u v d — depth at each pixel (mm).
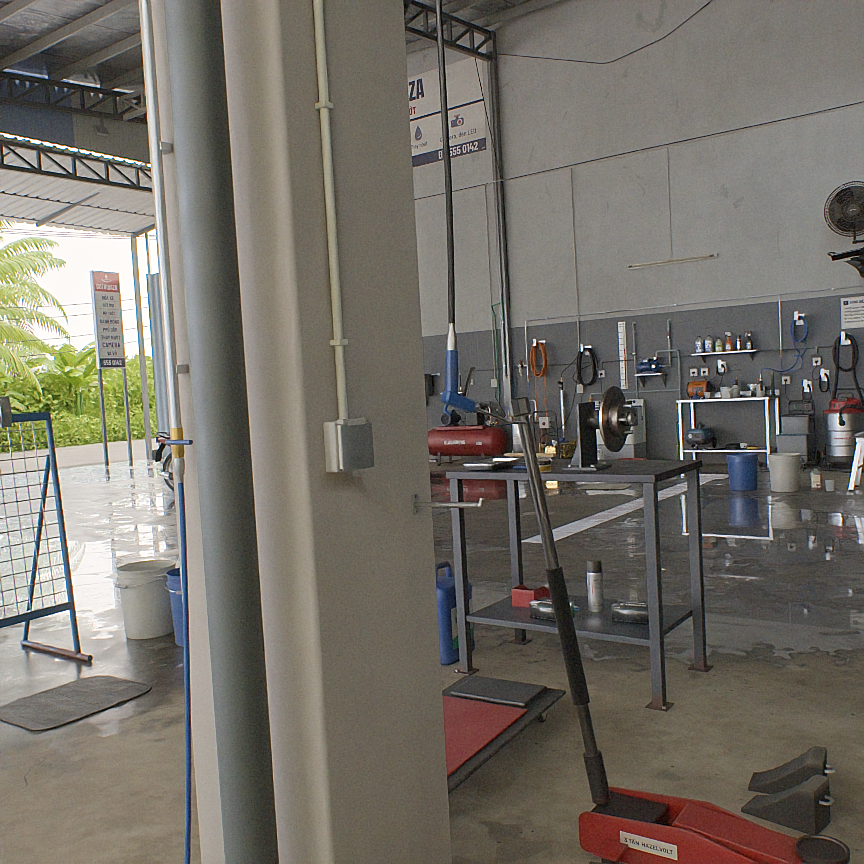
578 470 3294
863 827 2214
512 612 3563
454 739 2680
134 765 2845
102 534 7977
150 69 1706
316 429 1615
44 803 2607
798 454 8225
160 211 1721
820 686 3203
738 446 10665
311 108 1617
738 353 10857
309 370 1602
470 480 10752
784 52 10273
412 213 1872
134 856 2273
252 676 1572
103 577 5981
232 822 1577
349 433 1631
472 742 2650
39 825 2471
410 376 1858
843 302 10104
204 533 1561
